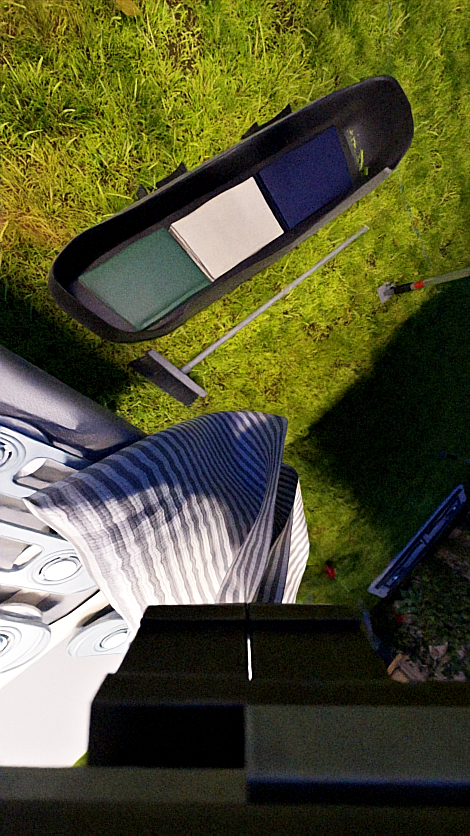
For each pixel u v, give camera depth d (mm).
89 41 538
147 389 830
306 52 736
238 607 60
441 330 1531
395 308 1297
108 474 113
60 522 94
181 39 612
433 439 2021
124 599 121
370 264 1136
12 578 122
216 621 56
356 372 1330
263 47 680
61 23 520
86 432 129
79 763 1236
